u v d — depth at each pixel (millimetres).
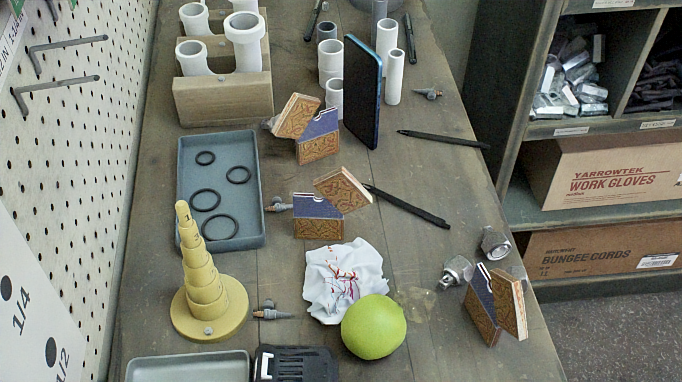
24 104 475
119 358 704
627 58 1195
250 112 945
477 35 1408
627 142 1398
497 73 1299
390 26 999
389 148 927
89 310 596
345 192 743
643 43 1140
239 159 907
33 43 515
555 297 1798
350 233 822
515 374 693
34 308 472
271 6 1177
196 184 875
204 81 910
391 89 968
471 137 943
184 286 753
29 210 479
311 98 826
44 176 514
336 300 745
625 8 1067
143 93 1010
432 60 1068
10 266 438
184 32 1026
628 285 1794
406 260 794
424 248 806
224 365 696
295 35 1115
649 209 1532
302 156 888
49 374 490
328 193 745
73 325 550
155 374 689
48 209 517
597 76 1299
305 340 720
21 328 448
